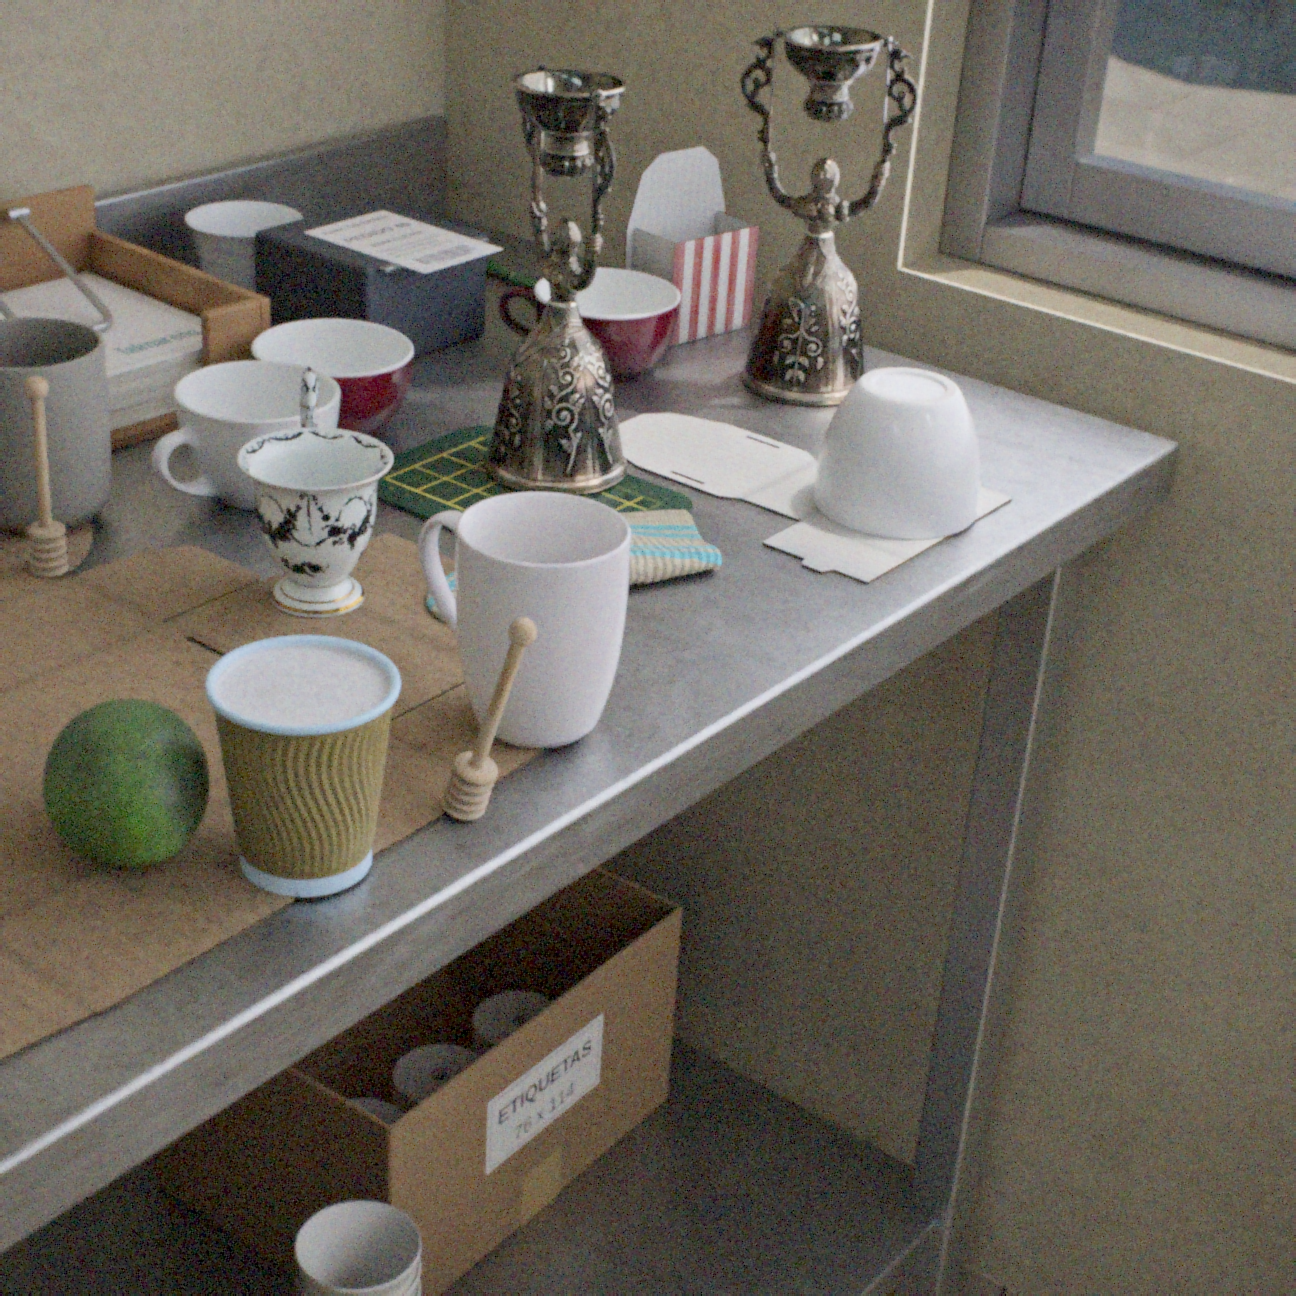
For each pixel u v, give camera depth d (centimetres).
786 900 183.4
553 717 99.6
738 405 142.6
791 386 142.8
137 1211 166.3
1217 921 156.4
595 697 100.3
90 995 83.3
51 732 100.3
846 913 179.5
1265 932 154.2
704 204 154.5
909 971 177.3
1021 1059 172.9
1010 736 149.9
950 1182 168.6
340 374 128.2
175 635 109.4
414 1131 149.6
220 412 126.5
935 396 124.7
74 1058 80.2
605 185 117.7
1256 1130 160.7
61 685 104.2
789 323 141.8
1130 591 151.5
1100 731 157.1
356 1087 180.0
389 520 123.5
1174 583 149.0
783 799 179.5
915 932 175.4
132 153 152.8
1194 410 143.5
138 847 87.4
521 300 158.5
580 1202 170.1
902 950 177.0
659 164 149.9
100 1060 80.2
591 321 140.4
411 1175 151.3
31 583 113.5
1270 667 146.6
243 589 114.4
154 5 149.9
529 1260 164.2
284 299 145.7
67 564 115.1
